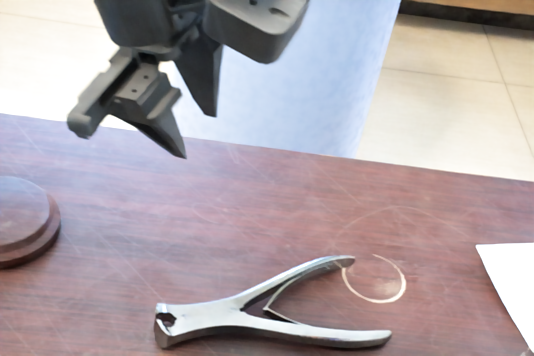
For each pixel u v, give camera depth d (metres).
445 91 2.459
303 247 0.773
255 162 0.865
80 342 0.649
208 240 0.761
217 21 0.395
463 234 0.824
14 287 0.683
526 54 2.720
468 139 2.272
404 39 2.681
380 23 1.449
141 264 0.724
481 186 0.892
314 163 0.880
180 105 1.621
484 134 2.304
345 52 1.433
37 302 0.674
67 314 0.669
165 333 0.640
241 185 0.832
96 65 2.282
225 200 0.809
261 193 0.826
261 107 1.486
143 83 0.430
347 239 0.791
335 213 0.819
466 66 2.599
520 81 2.572
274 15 0.390
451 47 2.685
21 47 2.294
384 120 2.285
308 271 0.729
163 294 0.701
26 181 0.753
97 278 0.704
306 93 1.467
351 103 1.547
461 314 0.736
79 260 0.717
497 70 2.607
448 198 0.867
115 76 0.429
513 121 2.380
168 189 0.810
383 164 0.897
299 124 1.515
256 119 1.506
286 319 0.680
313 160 0.884
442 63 2.592
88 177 0.806
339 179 0.864
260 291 0.696
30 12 2.449
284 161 0.874
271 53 0.397
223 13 0.388
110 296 0.690
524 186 0.904
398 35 2.697
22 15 2.429
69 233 0.741
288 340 0.682
